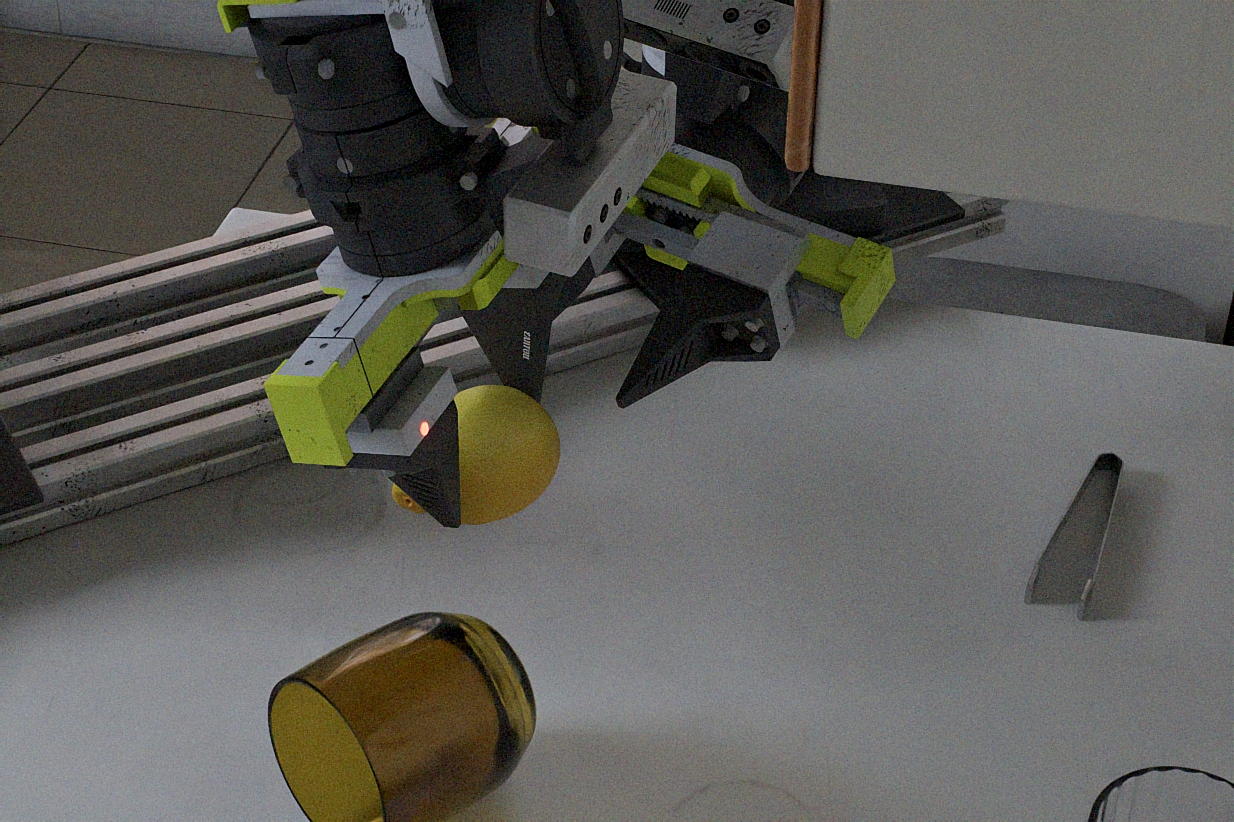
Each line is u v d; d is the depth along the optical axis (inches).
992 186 6.27
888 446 42.78
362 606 39.07
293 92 28.52
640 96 29.81
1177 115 6.00
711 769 36.08
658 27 34.15
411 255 30.15
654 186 35.49
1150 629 38.78
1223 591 39.57
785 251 34.46
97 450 40.83
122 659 37.96
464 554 40.19
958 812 35.38
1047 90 6.05
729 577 39.76
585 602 39.21
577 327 44.03
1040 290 70.09
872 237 45.90
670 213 35.93
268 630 38.57
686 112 35.26
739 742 36.56
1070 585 39.67
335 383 28.79
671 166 35.24
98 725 36.72
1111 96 6.02
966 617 38.99
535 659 38.06
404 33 27.44
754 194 35.90
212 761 36.11
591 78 27.67
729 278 34.46
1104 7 5.87
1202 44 5.86
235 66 114.70
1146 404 43.90
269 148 108.26
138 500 41.06
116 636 38.41
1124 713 37.15
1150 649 38.38
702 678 37.74
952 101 6.14
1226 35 5.83
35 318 43.82
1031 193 6.25
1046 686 37.65
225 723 36.79
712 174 35.11
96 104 111.52
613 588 39.51
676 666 37.96
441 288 30.17
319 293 44.60
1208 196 6.13
